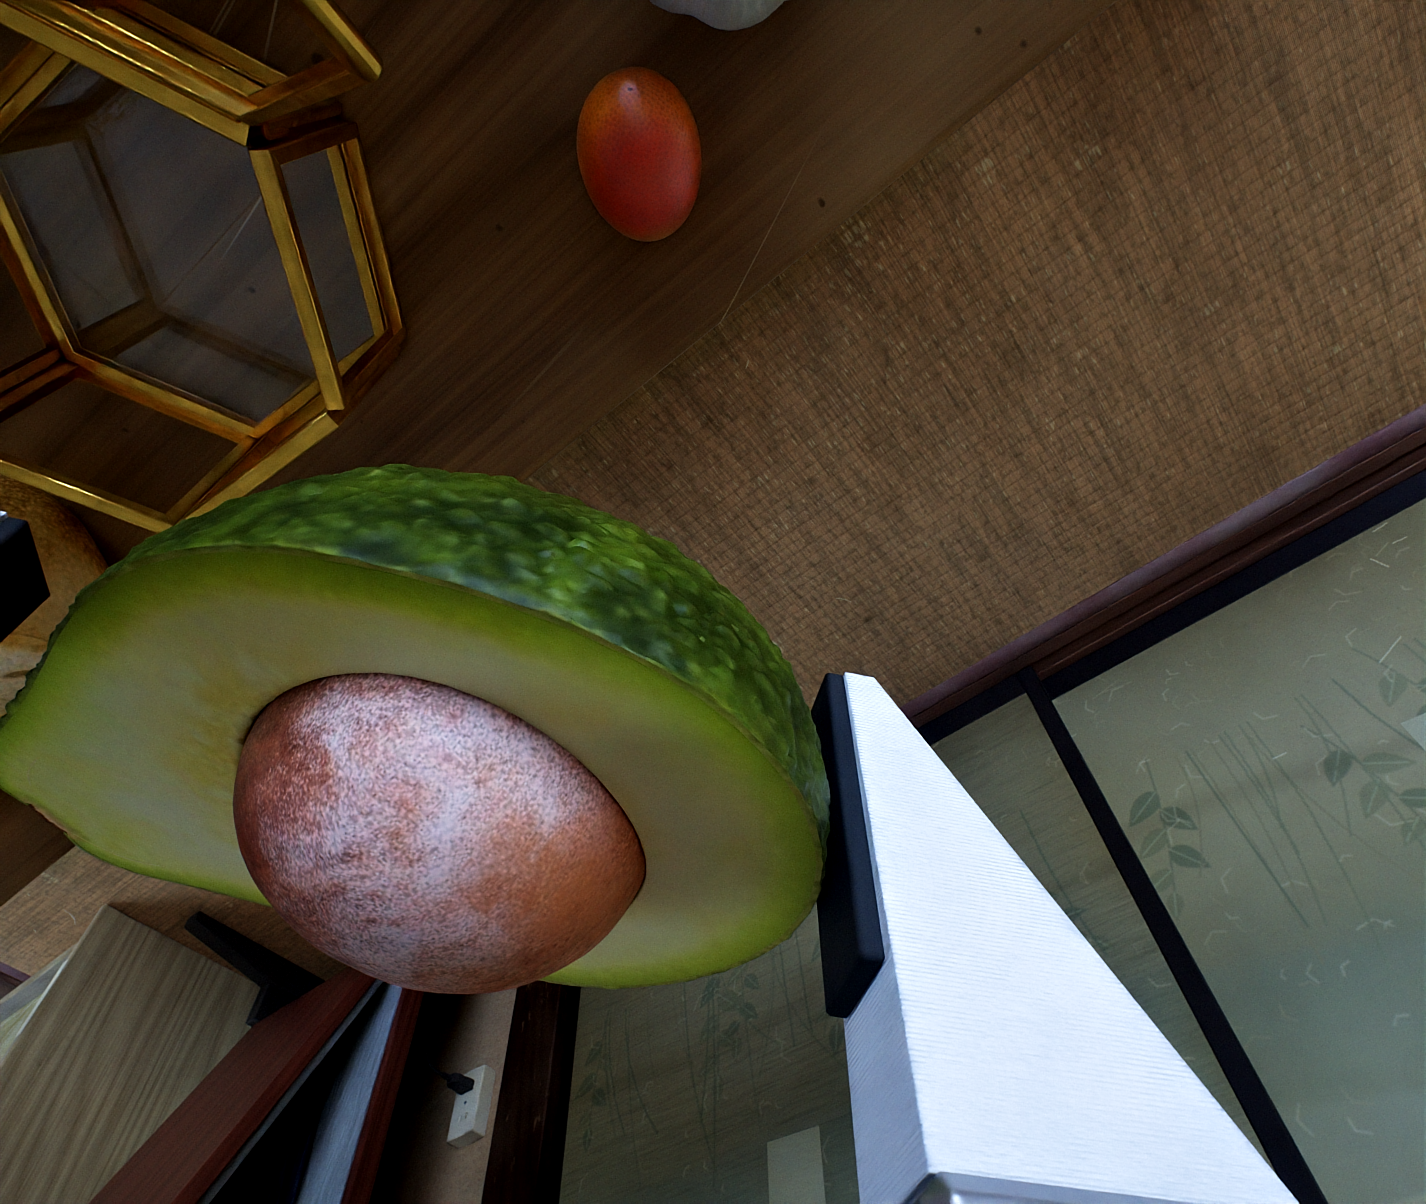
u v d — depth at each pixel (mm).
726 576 1089
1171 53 791
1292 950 796
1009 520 1057
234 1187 1155
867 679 89
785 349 932
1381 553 999
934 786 79
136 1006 1358
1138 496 1044
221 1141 977
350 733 67
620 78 172
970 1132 54
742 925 81
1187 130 826
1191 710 1022
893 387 959
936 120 200
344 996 1191
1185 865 908
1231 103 815
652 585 65
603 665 61
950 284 899
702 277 218
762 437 987
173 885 1385
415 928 66
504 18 187
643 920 86
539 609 58
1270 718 954
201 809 95
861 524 1054
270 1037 1254
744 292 220
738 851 73
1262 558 1100
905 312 914
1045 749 1076
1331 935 784
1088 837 961
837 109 198
